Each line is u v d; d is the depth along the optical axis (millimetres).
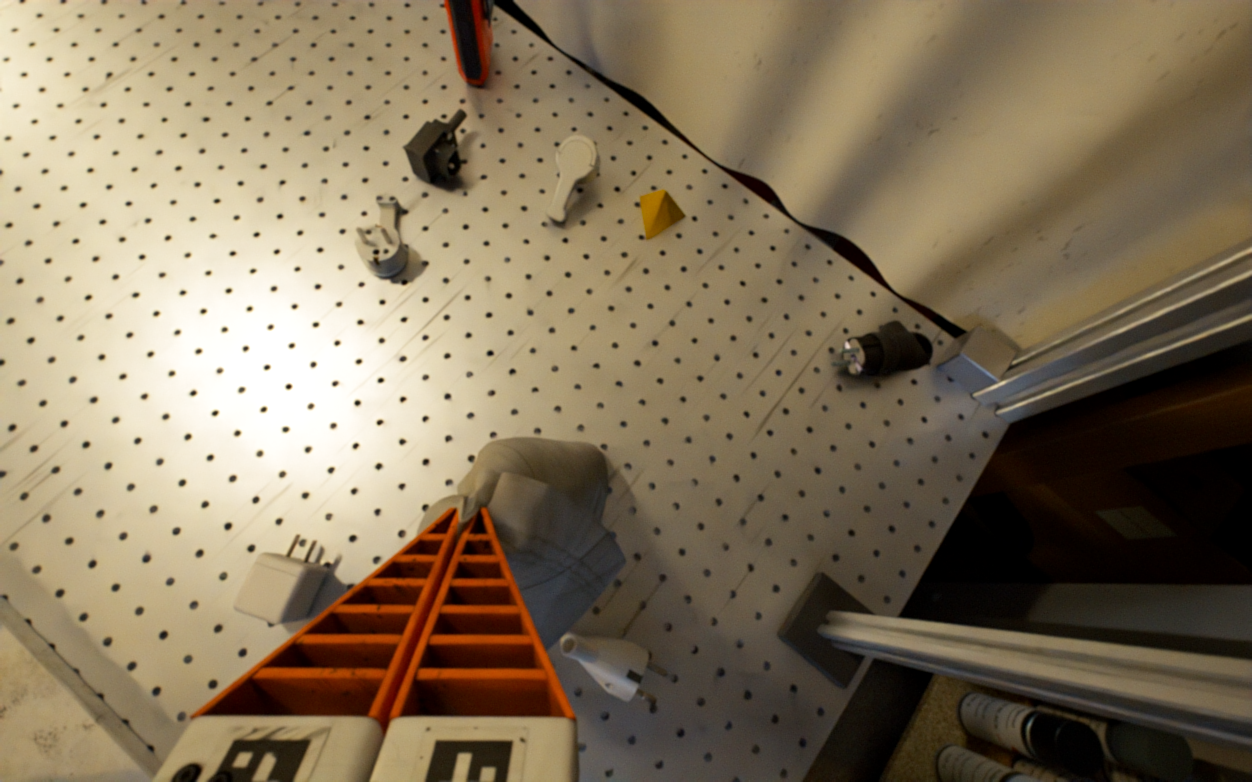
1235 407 535
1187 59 300
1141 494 943
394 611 128
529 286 517
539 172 554
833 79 449
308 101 555
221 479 442
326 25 583
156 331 472
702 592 451
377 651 122
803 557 467
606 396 492
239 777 96
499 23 606
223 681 402
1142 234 388
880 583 466
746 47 461
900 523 483
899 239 519
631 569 451
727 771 415
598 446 478
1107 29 323
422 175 529
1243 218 346
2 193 496
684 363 508
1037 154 384
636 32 534
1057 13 333
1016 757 927
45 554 415
